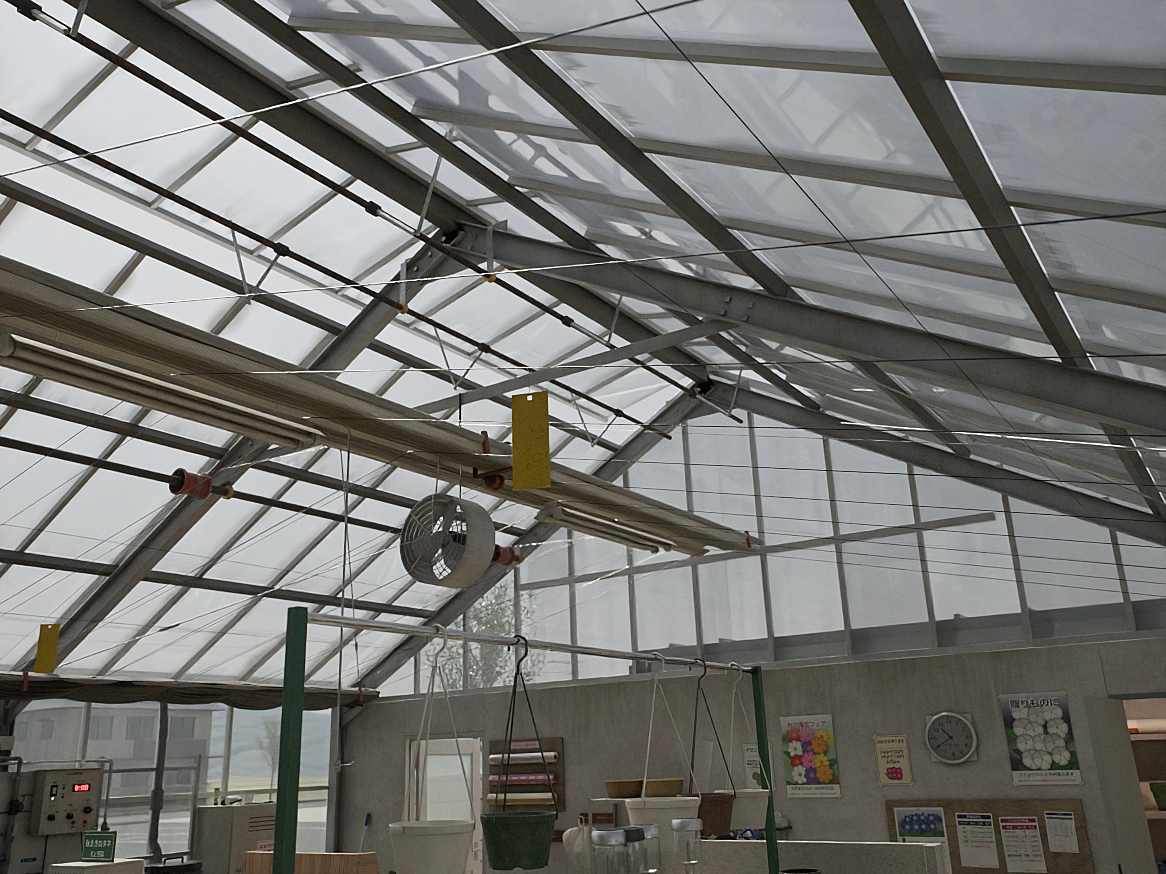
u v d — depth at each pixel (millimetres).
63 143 3850
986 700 6108
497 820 1900
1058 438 5121
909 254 3207
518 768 7871
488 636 1977
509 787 7876
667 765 7185
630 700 7476
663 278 4496
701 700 7155
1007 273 3017
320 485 6597
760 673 2997
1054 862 5701
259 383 3689
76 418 5247
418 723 8572
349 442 4326
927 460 6603
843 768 6489
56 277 2994
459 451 4565
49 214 4330
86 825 6763
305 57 3435
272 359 3625
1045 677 5959
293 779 1520
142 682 6924
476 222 5485
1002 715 6040
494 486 4893
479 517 4687
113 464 5325
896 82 1956
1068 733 5820
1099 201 2334
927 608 6465
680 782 6869
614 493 5540
